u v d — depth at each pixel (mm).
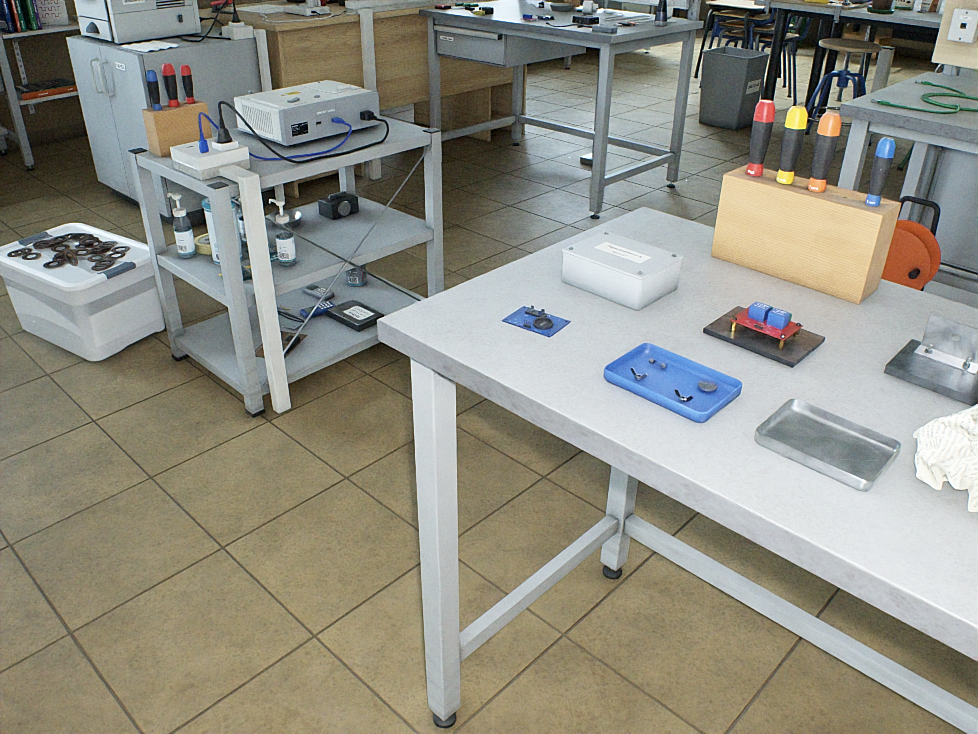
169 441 1985
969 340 815
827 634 1270
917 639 1460
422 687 1376
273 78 3325
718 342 885
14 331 2476
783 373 829
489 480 1865
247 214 1810
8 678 1371
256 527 1720
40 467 1888
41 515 1742
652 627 1492
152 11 3042
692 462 699
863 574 589
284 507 1777
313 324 2353
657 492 1830
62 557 1632
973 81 2130
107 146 3327
